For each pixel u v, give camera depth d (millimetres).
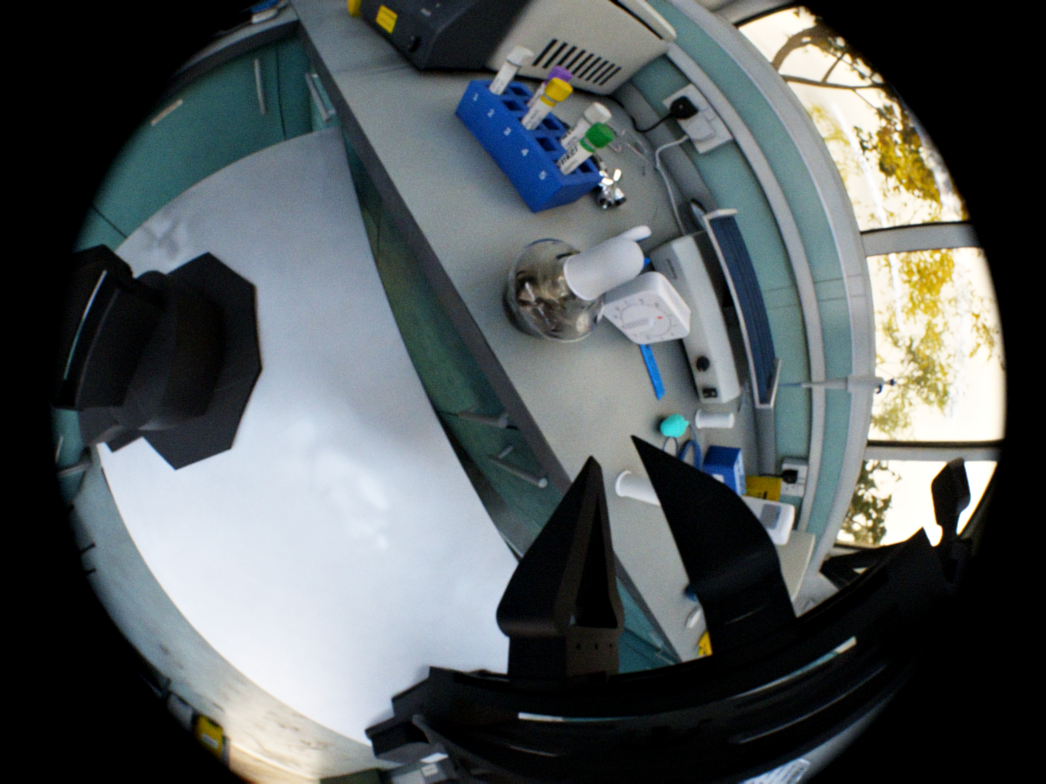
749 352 282
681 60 188
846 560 74
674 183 420
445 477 258
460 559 261
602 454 273
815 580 551
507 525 1203
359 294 216
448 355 443
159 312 58
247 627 115
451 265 196
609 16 94
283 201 160
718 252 248
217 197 107
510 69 127
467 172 199
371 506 219
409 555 234
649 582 336
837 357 341
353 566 203
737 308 268
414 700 197
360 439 218
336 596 188
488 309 212
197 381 107
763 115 183
